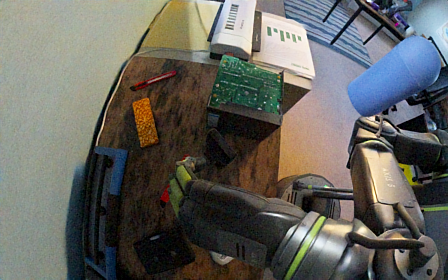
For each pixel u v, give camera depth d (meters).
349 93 1.483
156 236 0.290
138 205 0.325
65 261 0.203
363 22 2.291
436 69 0.551
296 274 0.077
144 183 0.340
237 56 0.442
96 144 0.336
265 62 0.492
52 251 0.172
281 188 0.907
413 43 0.640
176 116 0.390
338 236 0.077
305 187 0.850
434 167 0.208
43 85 0.160
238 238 0.109
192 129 0.388
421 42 0.575
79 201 0.297
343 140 1.334
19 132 0.124
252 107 0.310
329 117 1.369
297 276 0.076
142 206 0.326
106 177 0.301
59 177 0.230
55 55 0.167
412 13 1.907
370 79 1.176
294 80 0.500
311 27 1.722
